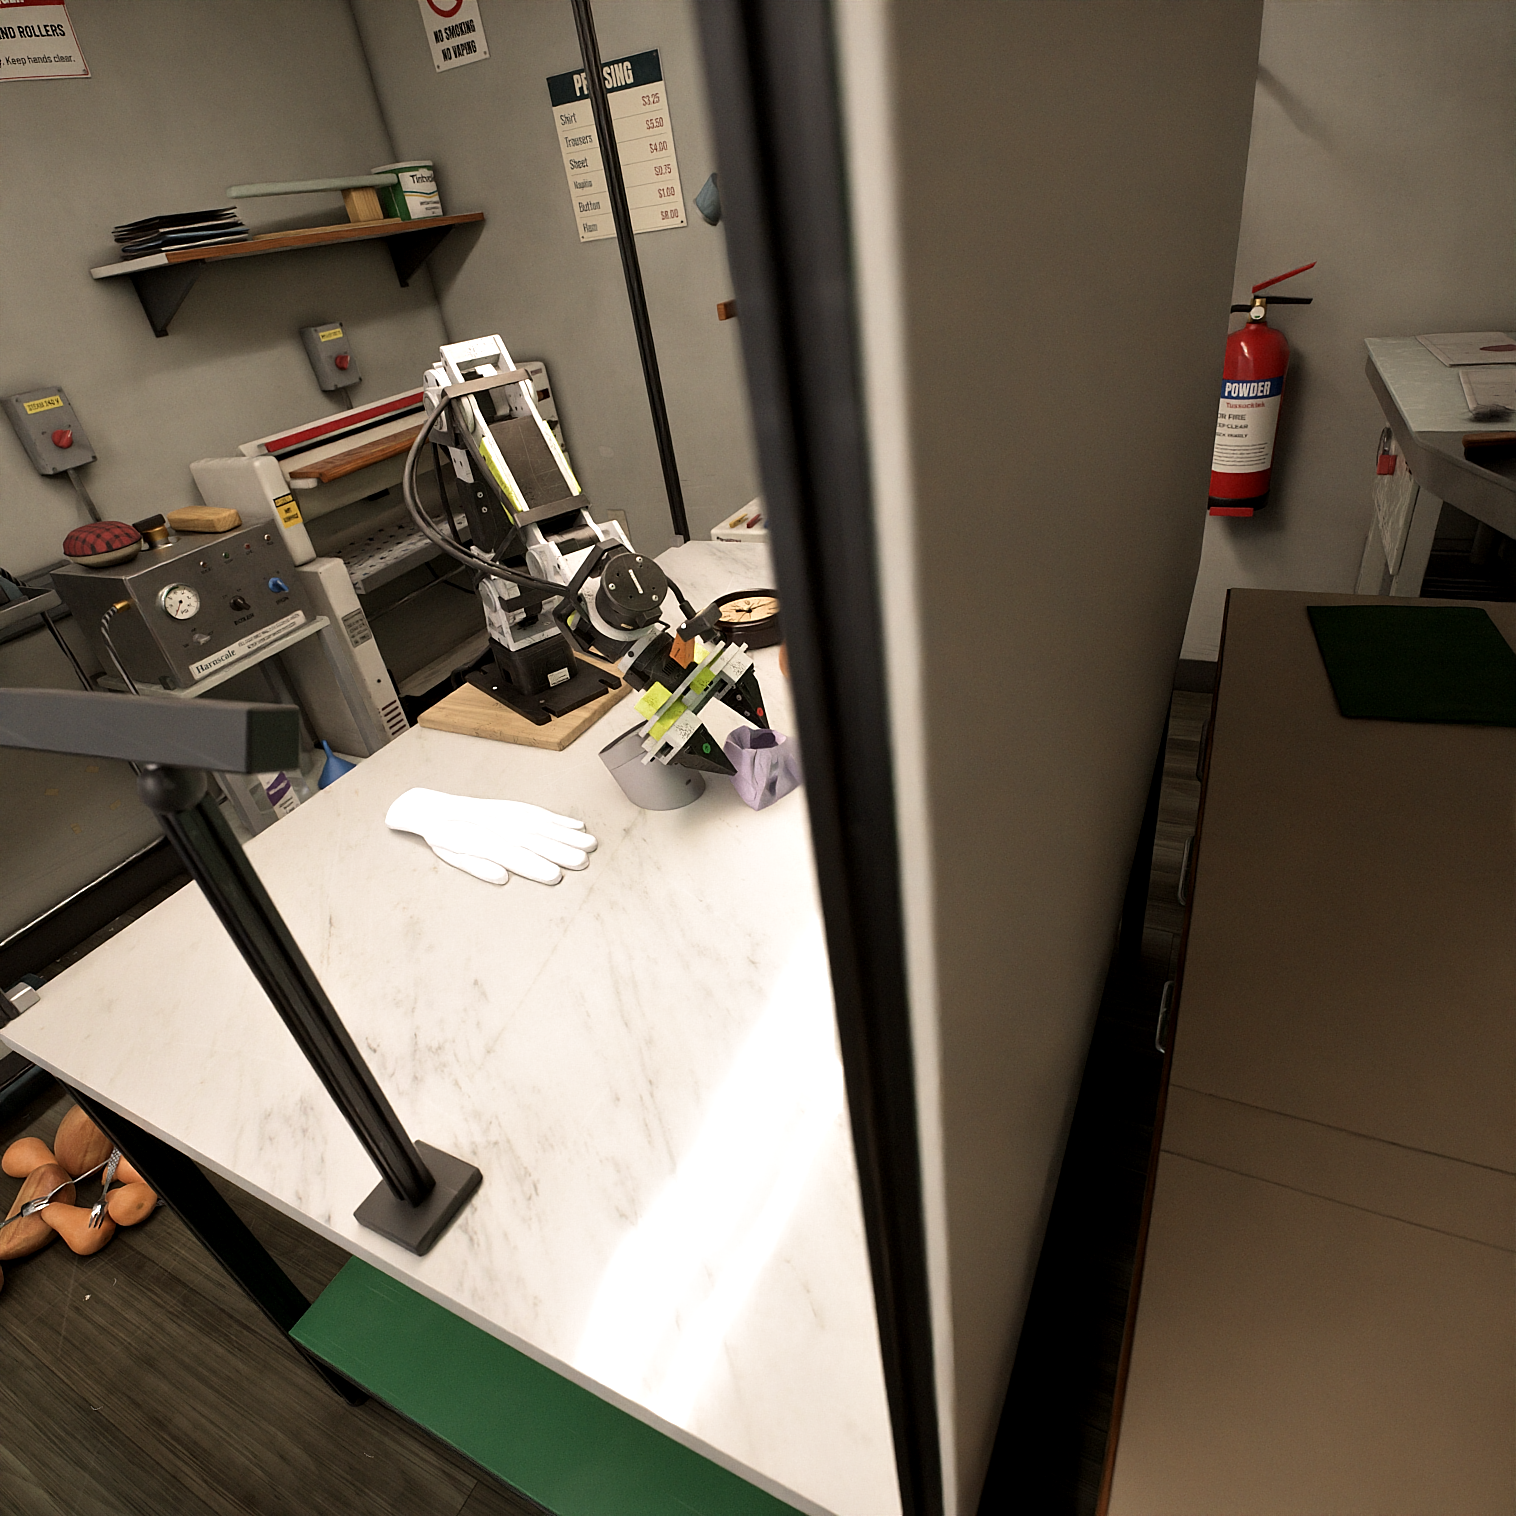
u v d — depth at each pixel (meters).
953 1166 0.231
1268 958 0.579
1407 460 1.350
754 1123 0.605
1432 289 1.778
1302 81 1.697
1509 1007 0.521
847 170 0.111
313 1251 1.400
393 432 2.457
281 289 2.402
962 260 0.137
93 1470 1.159
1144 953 1.690
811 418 0.136
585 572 0.834
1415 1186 0.442
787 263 0.125
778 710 1.085
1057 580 0.247
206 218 2.035
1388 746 0.751
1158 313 0.387
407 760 1.105
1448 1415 0.359
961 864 0.190
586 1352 0.494
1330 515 2.078
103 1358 1.292
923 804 0.160
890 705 0.153
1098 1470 1.030
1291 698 0.834
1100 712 0.386
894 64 0.104
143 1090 0.702
